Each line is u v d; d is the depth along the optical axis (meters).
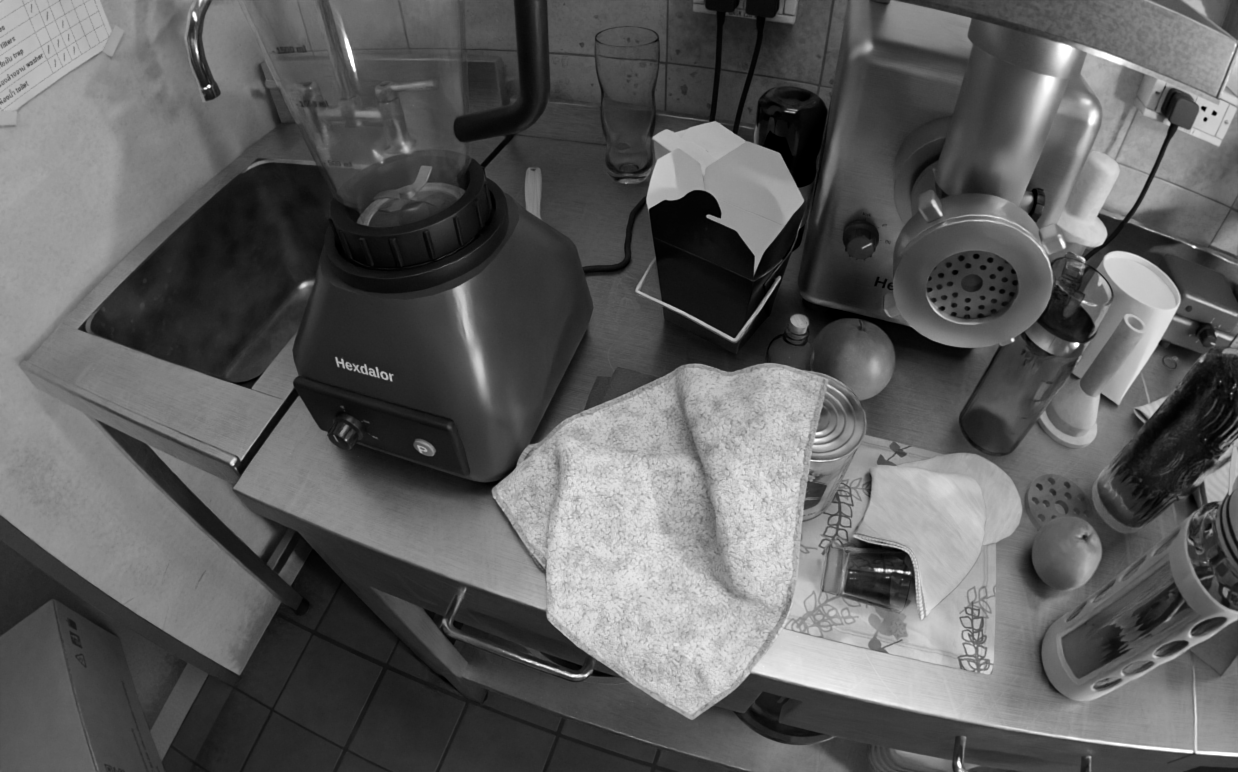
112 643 1.212
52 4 0.538
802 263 0.581
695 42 0.728
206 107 0.857
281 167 0.909
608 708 0.995
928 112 0.413
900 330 0.609
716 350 0.599
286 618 1.321
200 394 0.591
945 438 0.523
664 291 0.592
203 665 1.103
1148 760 0.351
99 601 0.838
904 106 0.417
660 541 0.460
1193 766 0.374
